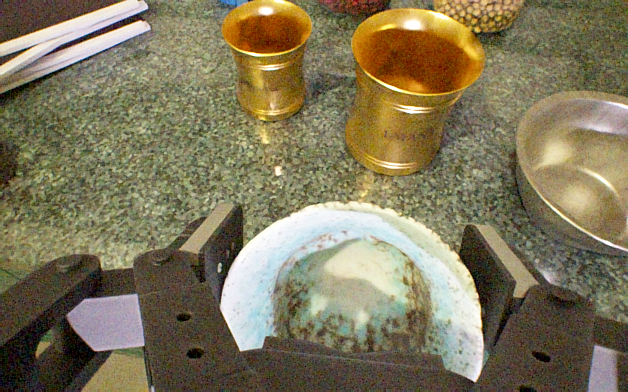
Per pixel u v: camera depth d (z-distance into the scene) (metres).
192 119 0.418
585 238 0.297
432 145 0.360
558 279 0.329
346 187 0.375
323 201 0.366
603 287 0.325
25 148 0.396
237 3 0.450
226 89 0.442
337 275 0.162
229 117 0.420
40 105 0.427
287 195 0.369
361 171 0.384
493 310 0.099
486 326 0.103
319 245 0.152
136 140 0.402
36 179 0.376
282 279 0.144
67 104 0.428
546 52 0.481
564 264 0.336
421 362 0.067
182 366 0.054
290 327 0.146
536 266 0.334
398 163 0.363
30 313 0.071
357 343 0.152
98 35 0.465
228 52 0.475
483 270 0.108
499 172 0.386
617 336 0.081
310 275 0.158
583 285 0.326
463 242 0.127
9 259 0.335
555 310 0.080
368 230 0.117
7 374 0.065
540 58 0.475
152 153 0.394
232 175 0.380
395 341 0.141
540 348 0.061
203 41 0.485
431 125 0.329
